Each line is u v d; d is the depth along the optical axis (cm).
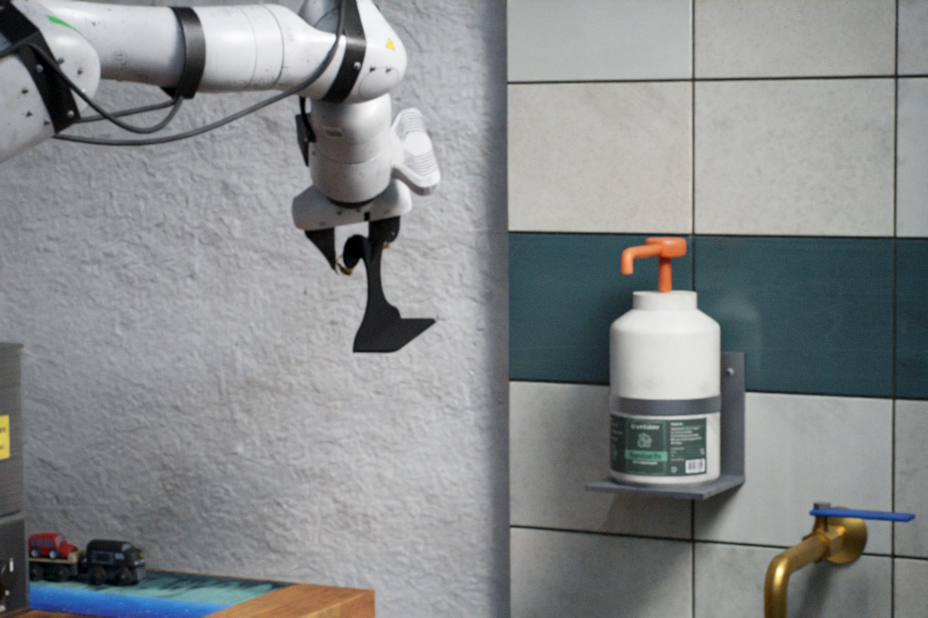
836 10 216.7
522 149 232.1
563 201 230.5
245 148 250.5
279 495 251.7
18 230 265.0
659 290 219.7
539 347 232.9
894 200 216.0
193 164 253.7
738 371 223.2
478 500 240.8
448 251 240.7
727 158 222.6
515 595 236.2
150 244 257.1
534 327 233.0
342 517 248.4
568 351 231.5
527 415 234.1
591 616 232.6
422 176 205.2
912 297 215.5
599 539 231.6
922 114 213.8
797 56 218.7
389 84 192.0
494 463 239.9
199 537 256.8
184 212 254.6
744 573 225.0
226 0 250.2
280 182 249.2
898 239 216.1
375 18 191.9
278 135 248.4
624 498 230.0
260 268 251.2
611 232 228.6
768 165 220.8
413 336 222.4
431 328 242.2
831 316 219.1
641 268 227.4
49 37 169.1
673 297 217.1
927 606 217.2
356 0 191.7
